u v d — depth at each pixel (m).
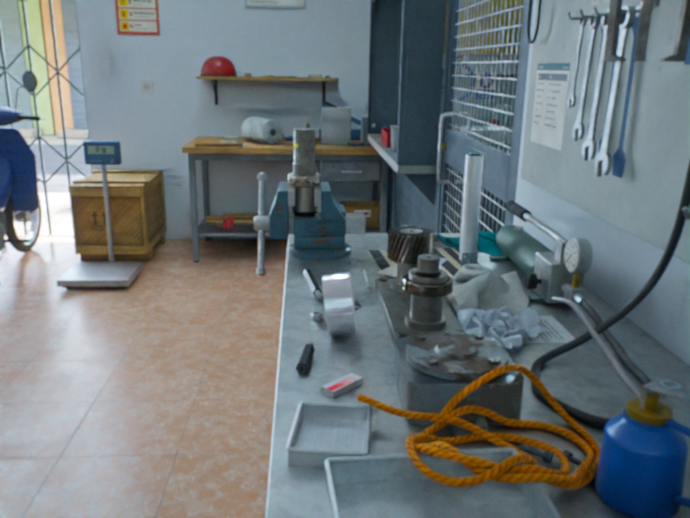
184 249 4.960
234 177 5.143
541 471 0.700
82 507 2.075
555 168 1.556
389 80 4.300
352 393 0.942
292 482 0.740
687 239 1.027
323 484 0.737
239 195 5.184
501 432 0.848
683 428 0.666
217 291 4.052
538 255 1.337
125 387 2.839
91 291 4.021
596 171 1.261
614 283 1.312
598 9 1.334
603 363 1.052
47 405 2.684
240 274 4.388
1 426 2.528
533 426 0.855
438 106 2.937
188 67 4.898
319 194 1.553
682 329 1.080
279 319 3.620
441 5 2.820
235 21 4.828
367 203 5.004
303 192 1.582
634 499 0.686
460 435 0.832
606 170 1.224
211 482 2.204
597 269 1.387
